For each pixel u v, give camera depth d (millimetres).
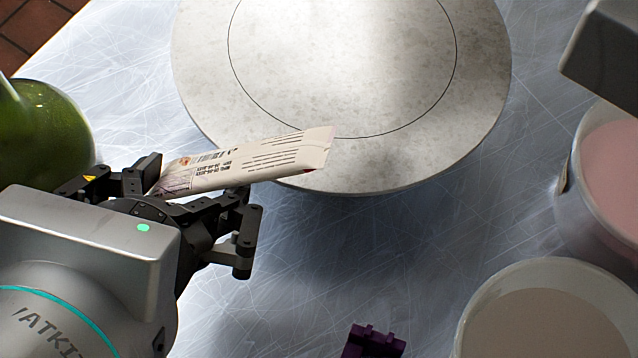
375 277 766
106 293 392
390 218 795
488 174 821
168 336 432
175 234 408
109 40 877
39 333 348
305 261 771
